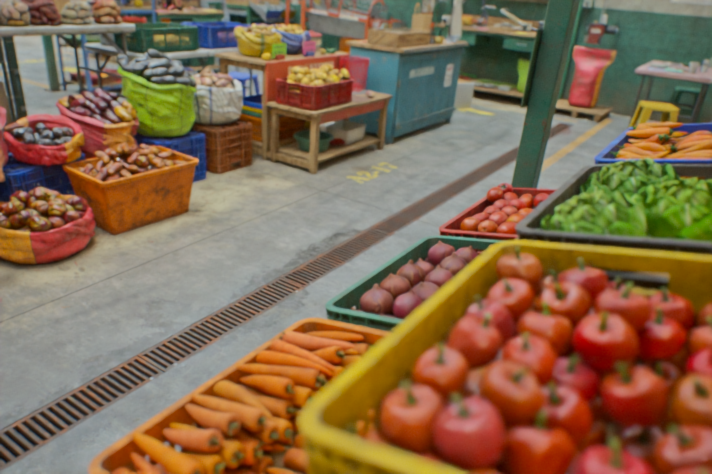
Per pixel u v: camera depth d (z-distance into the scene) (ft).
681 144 4.897
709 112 21.081
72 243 8.760
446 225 5.500
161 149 11.060
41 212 8.636
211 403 2.922
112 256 9.052
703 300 2.383
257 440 2.875
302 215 11.119
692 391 1.720
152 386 6.332
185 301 7.982
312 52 14.468
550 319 2.049
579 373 1.924
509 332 2.159
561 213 3.092
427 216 11.511
